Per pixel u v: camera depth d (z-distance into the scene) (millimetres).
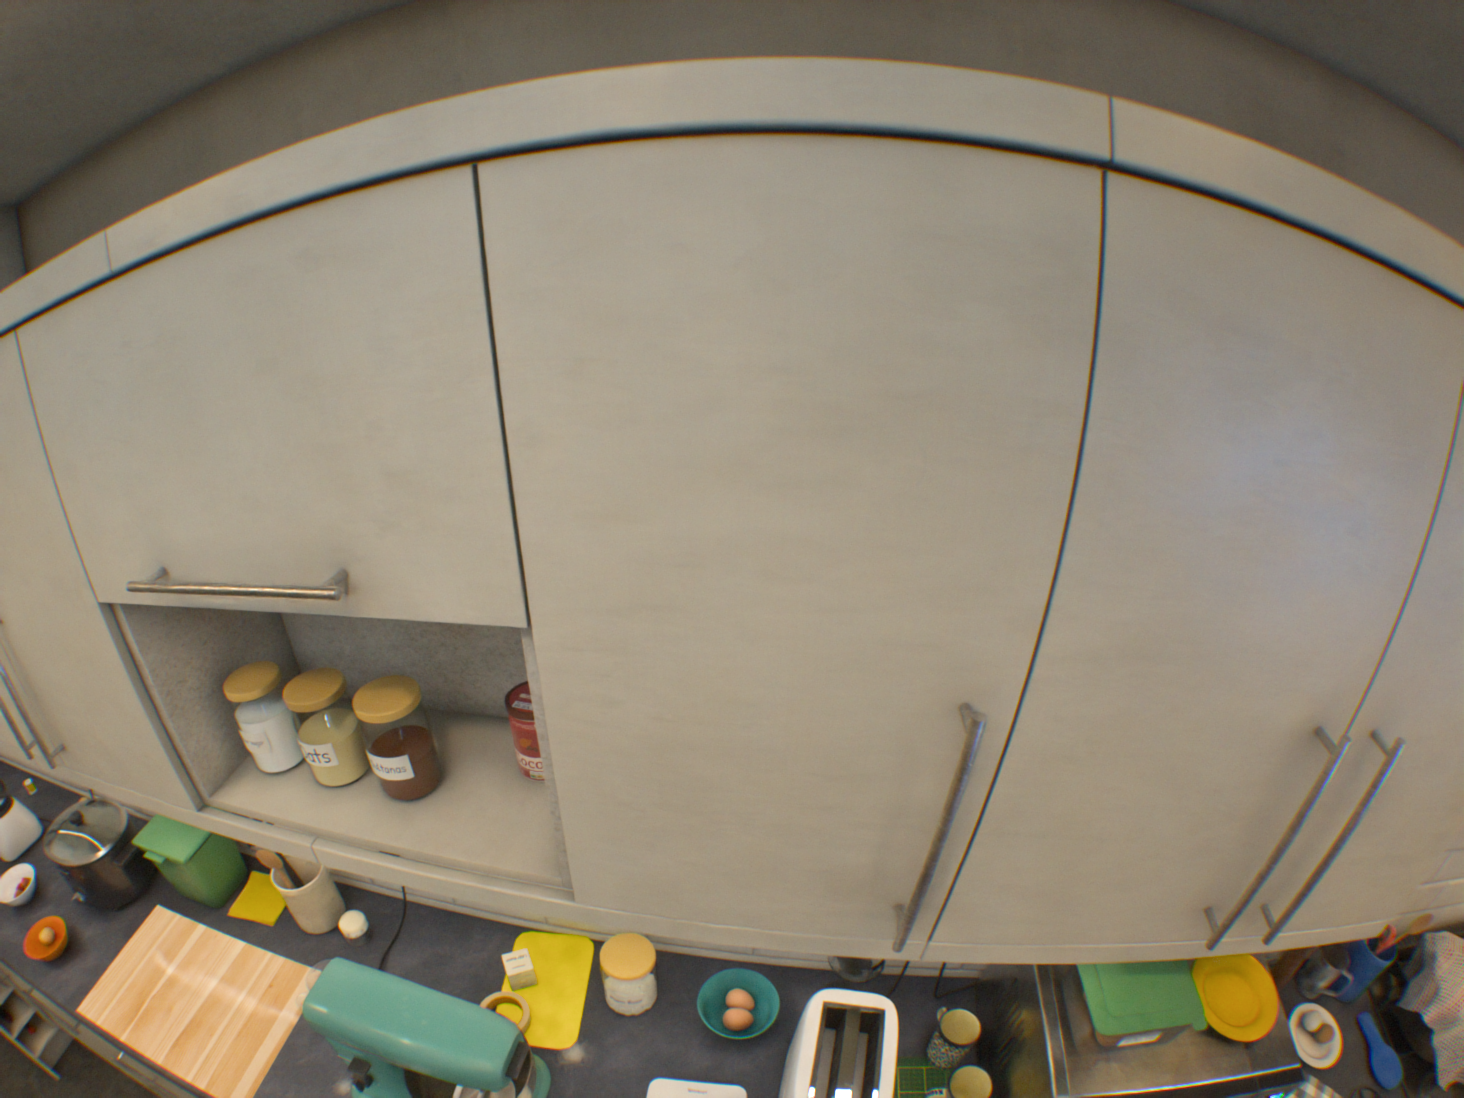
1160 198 259
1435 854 389
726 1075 1030
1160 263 281
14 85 361
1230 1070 586
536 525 496
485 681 993
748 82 292
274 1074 1031
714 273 371
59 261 440
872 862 594
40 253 780
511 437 463
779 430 415
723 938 708
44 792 1739
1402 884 425
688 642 517
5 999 1614
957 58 445
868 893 618
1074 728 466
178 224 406
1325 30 196
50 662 807
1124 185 265
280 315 447
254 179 378
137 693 768
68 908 1341
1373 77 208
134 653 754
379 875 816
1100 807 497
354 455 500
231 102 612
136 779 896
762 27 480
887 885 606
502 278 402
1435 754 345
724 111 305
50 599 724
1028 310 328
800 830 593
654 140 333
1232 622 380
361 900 1416
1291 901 488
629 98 311
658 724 567
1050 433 363
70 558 666
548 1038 1115
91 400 533
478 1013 867
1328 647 355
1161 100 387
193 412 513
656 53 520
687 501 457
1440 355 205
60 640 766
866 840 581
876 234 332
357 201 388
